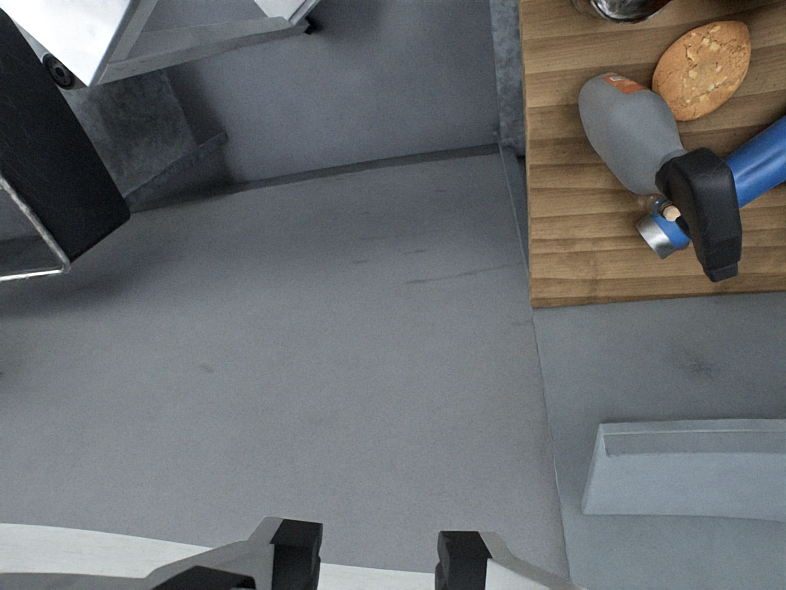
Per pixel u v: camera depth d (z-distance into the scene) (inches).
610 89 14.72
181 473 21.03
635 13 13.64
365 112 53.33
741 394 17.58
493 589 3.13
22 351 35.14
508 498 16.80
